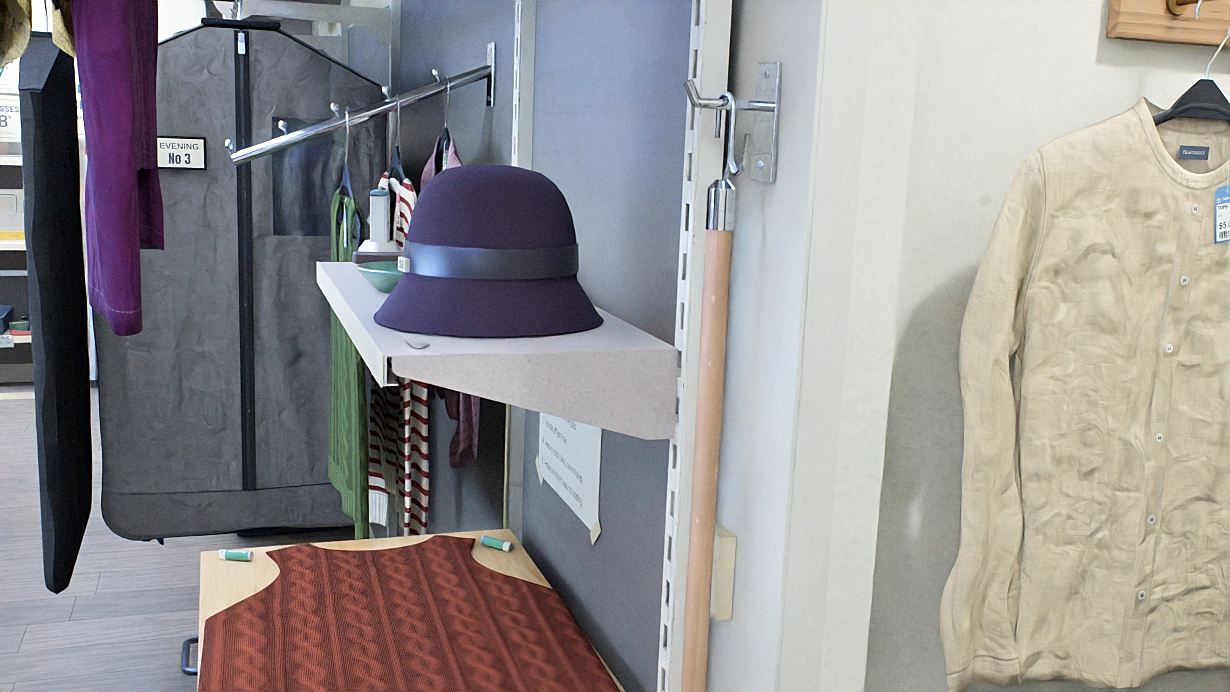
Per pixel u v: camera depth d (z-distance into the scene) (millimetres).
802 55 1033
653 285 1327
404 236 1889
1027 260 1134
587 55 1541
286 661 1386
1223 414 1241
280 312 2417
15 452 4885
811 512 1091
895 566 1232
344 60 4233
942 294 1188
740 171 1051
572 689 1345
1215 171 1176
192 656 3134
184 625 3319
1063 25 1174
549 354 1149
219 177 2332
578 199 1593
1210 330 1214
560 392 1160
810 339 1056
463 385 1126
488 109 2099
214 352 2390
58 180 2160
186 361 2382
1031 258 1131
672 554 1223
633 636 1417
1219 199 1183
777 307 1090
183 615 3384
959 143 1161
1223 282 1206
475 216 1218
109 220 787
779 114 1077
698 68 1130
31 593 3492
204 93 2296
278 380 2441
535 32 1785
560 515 1711
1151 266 1180
